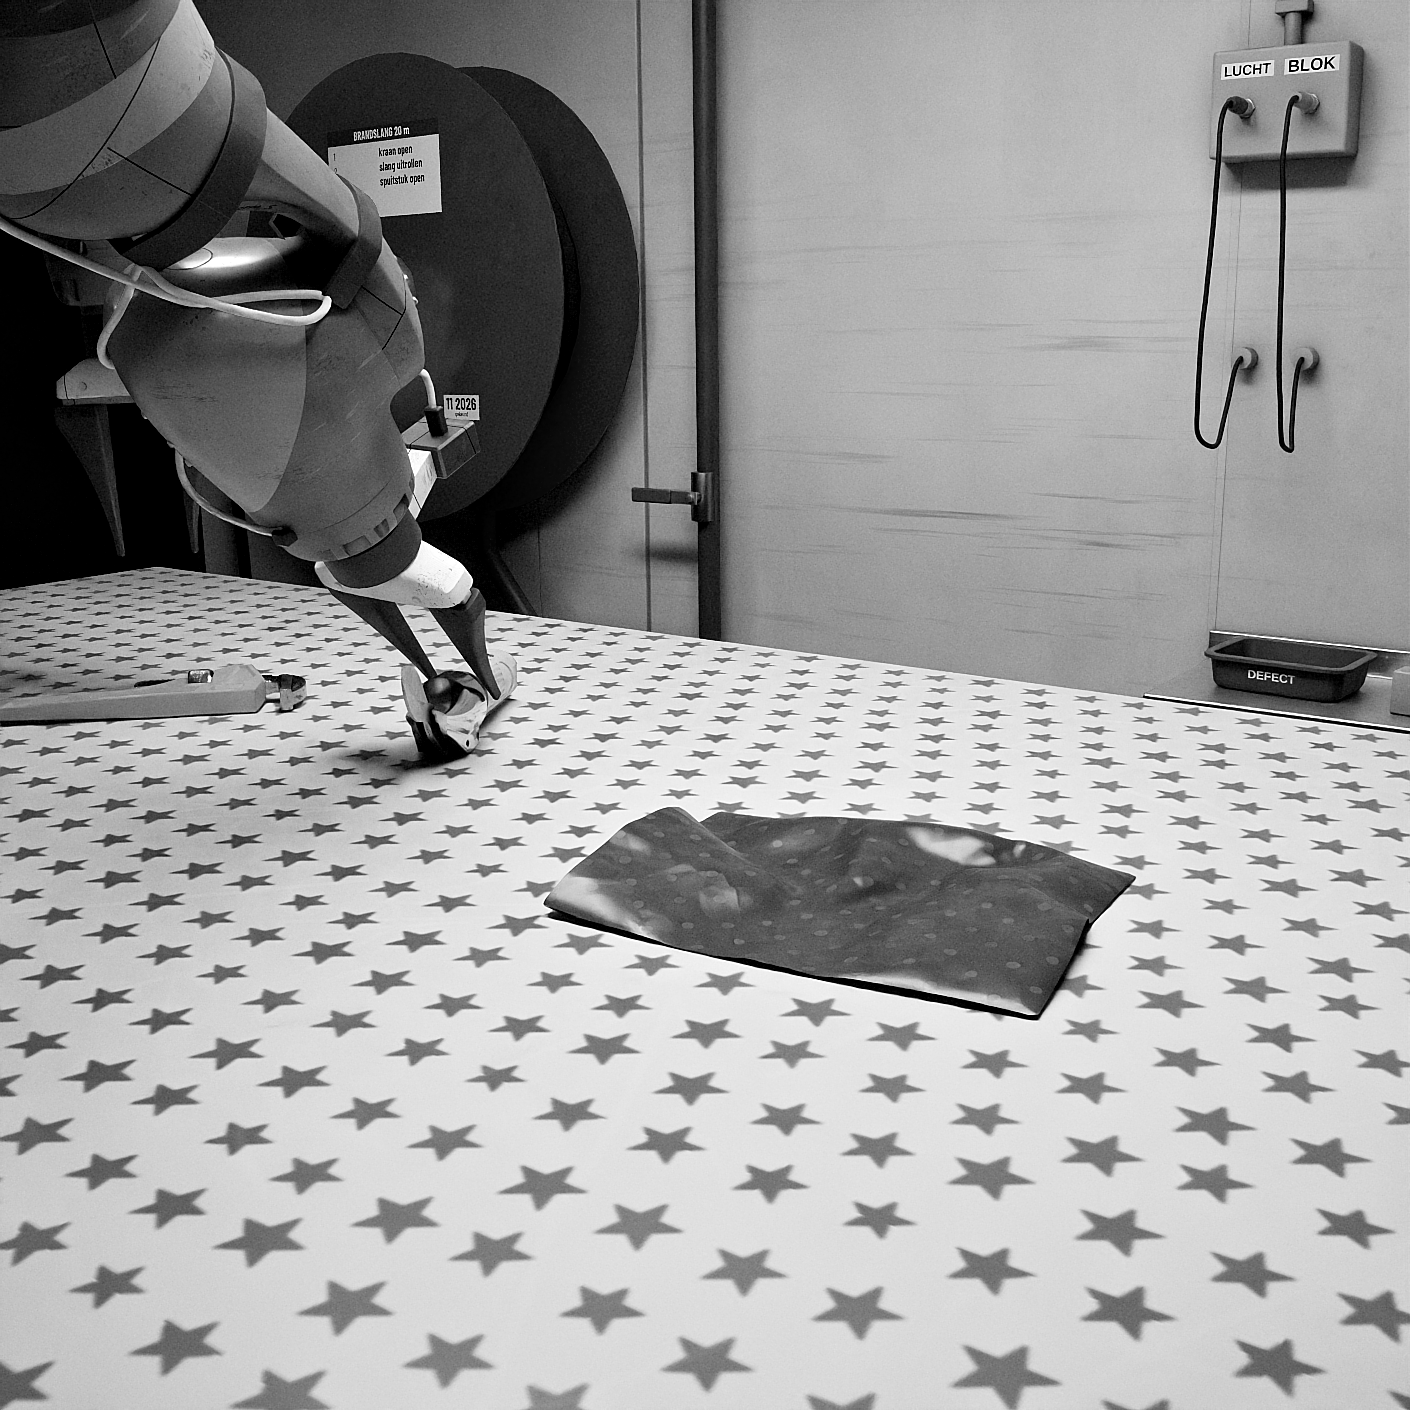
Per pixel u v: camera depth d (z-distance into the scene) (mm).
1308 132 1421
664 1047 631
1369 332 1471
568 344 1951
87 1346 442
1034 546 1720
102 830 914
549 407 2013
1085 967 705
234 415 820
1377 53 1416
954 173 1688
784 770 1026
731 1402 419
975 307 1705
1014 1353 438
